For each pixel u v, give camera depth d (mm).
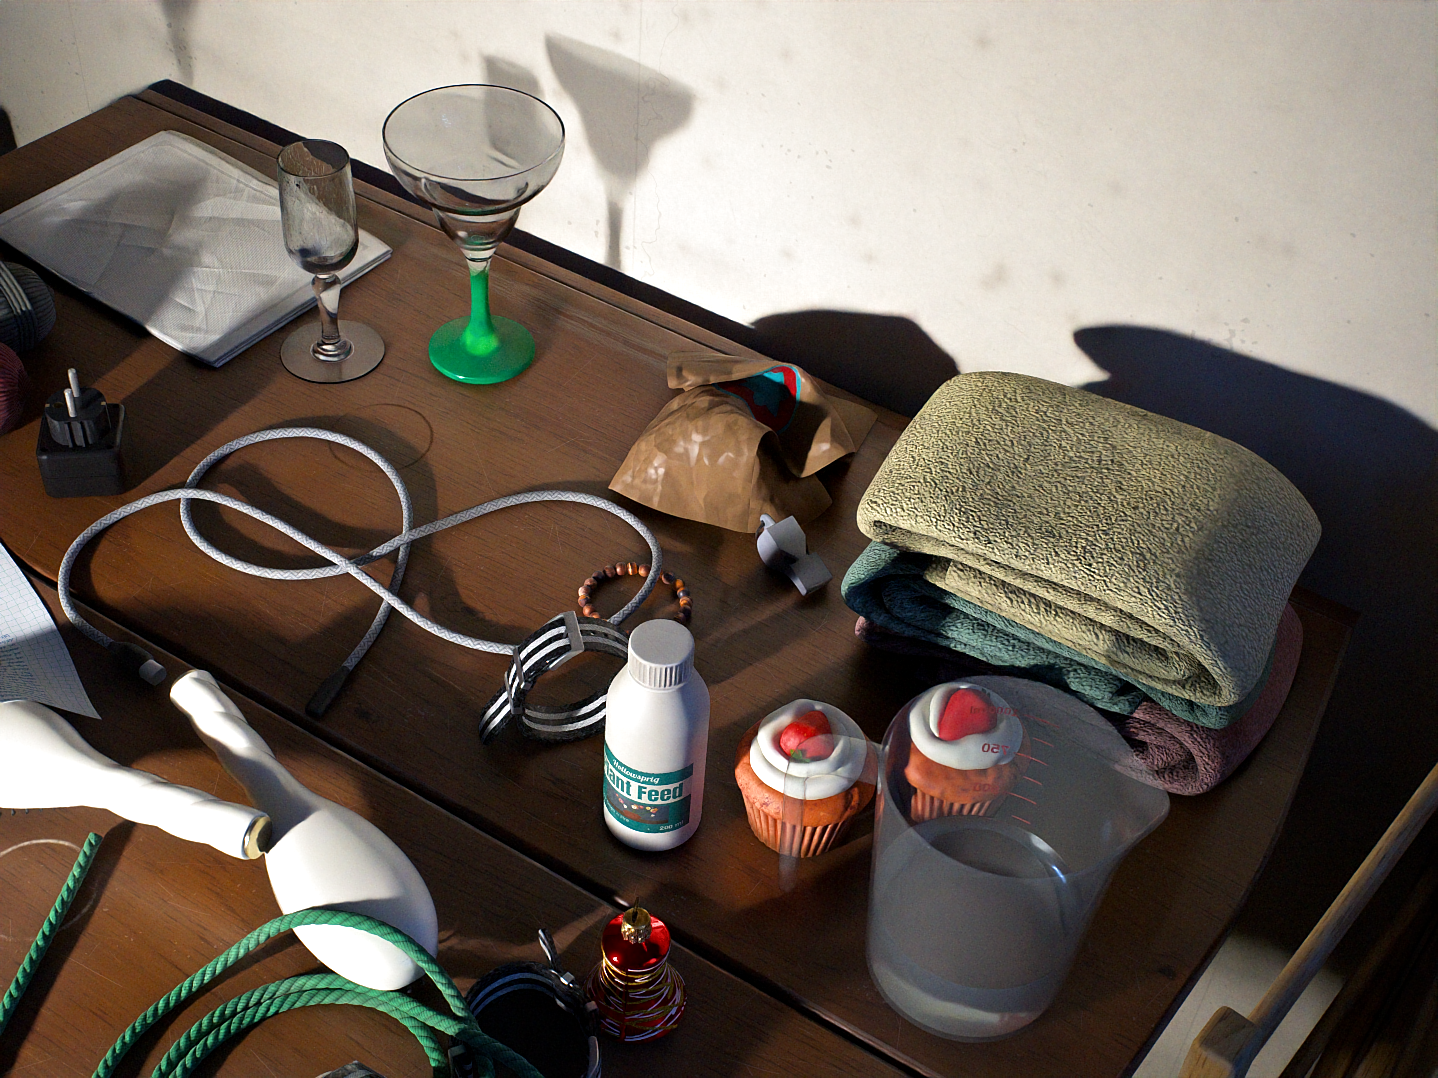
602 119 1295
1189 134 1061
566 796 1005
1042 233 1153
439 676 1061
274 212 1367
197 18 1464
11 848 960
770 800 949
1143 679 955
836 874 979
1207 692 946
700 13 1198
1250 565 973
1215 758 1019
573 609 1106
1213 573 957
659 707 911
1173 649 939
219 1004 902
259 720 1030
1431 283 1033
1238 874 995
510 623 1095
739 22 1185
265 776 954
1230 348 1127
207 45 1476
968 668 1065
